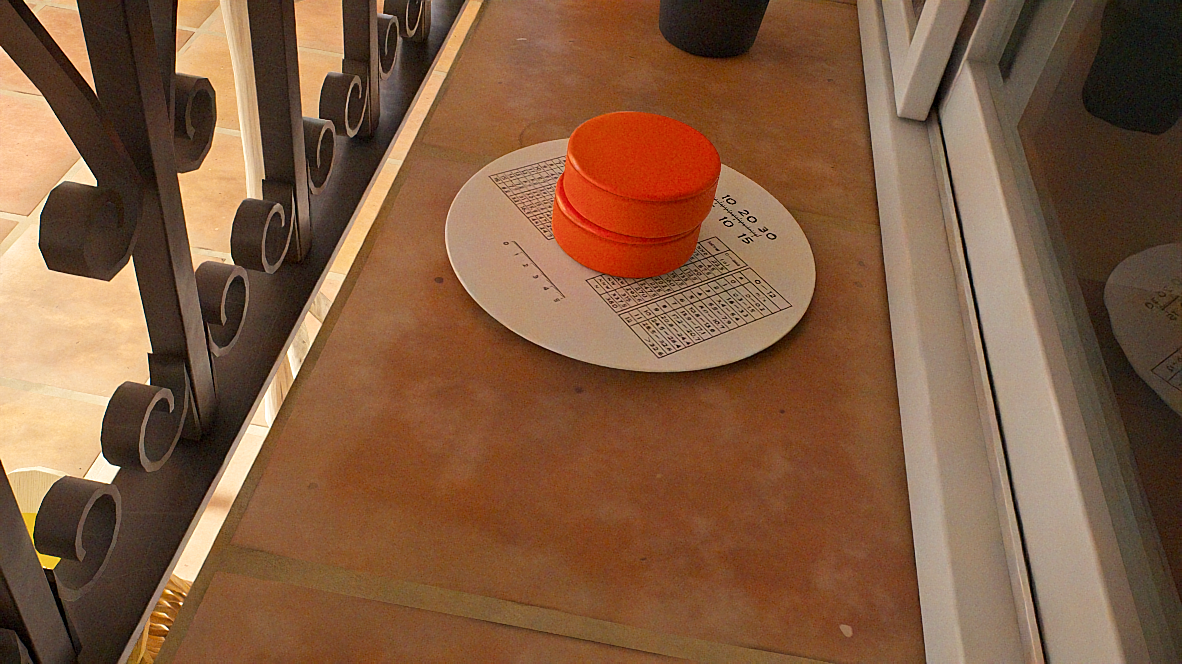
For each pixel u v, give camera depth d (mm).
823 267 573
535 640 389
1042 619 370
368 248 543
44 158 2284
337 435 449
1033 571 384
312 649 377
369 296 516
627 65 711
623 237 512
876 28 720
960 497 417
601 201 505
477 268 525
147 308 417
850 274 571
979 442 440
